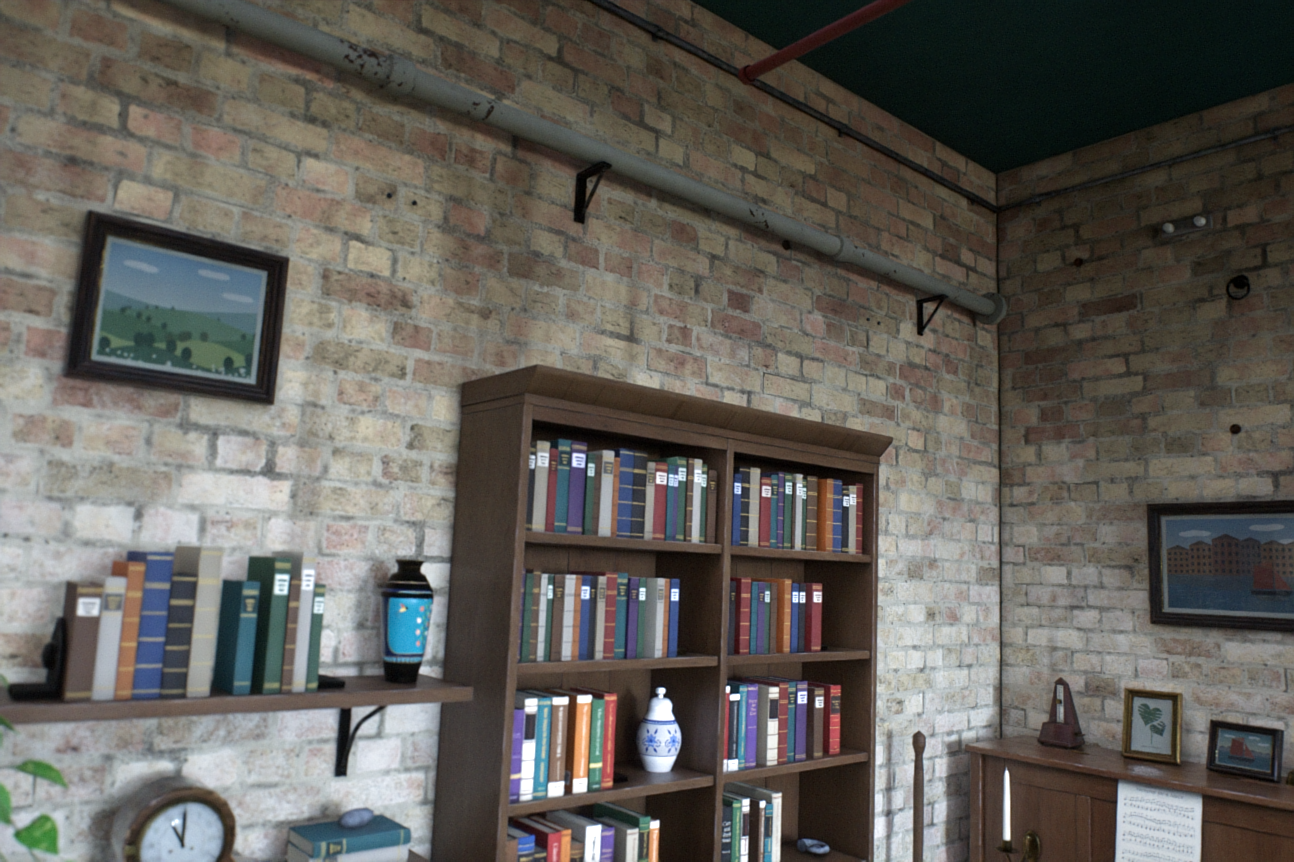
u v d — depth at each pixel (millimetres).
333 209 1980
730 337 2733
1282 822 2474
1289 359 2918
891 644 3104
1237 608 2930
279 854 1803
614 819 2132
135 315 1703
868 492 2684
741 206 2648
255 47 1901
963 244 3601
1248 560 2922
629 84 2557
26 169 1620
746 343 2774
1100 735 3219
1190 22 2717
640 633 2109
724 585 2257
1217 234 3129
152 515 1710
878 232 3252
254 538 1825
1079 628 3325
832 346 3028
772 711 2366
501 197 2257
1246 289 3041
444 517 2090
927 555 3278
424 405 2085
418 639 1850
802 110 3028
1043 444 3516
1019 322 3650
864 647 2628
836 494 2597
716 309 2706
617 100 2523
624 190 2510
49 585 1597
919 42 2900
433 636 2053
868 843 2536
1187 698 3024
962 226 3610
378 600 1976
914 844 2905
